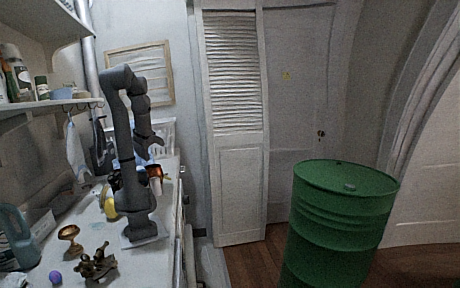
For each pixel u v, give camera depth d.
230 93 1.498
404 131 1.232
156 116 1.759
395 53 1.205
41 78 0.659
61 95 0.801
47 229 0.763
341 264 0.986
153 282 0.516
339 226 0.918
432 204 1.447
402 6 1.168
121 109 0.546
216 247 2.055
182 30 1.433
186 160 1.926
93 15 1.356
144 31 1.433
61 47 0.971
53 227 0.801
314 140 1.912
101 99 1.161
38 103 0.590
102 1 1.314
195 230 2.233
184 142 1.857
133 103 0.751
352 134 1.721
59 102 0.720
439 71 1.068
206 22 1.250
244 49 1.345
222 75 1.440
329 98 1.698
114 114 0.550
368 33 1.358
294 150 1.964
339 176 1.033
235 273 1.751
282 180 2.113
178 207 0.982
